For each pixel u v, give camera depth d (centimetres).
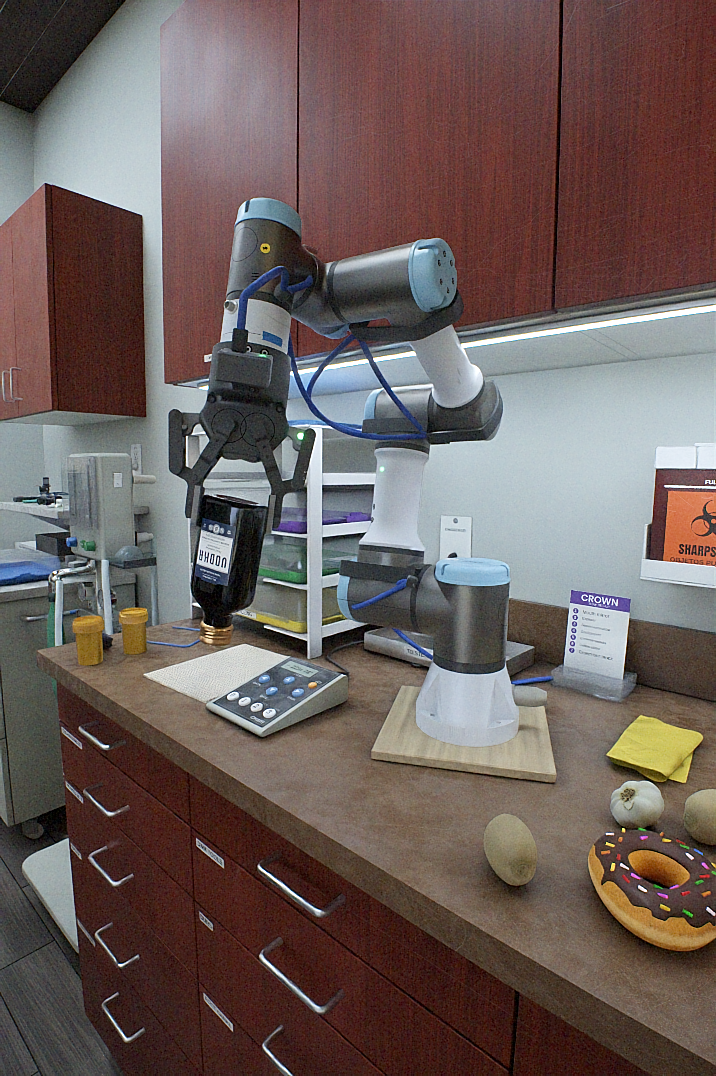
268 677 79.1
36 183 234.4
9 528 242.4
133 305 177.2
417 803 54.5
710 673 79.0
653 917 36.6
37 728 174.9
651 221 51.7
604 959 36.4
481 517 103.7
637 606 86.4
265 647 102.7
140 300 178.8
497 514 101.4
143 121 172.0
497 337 67.6
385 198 72.1
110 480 131.3
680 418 80.2
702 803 47.3
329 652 98.8
